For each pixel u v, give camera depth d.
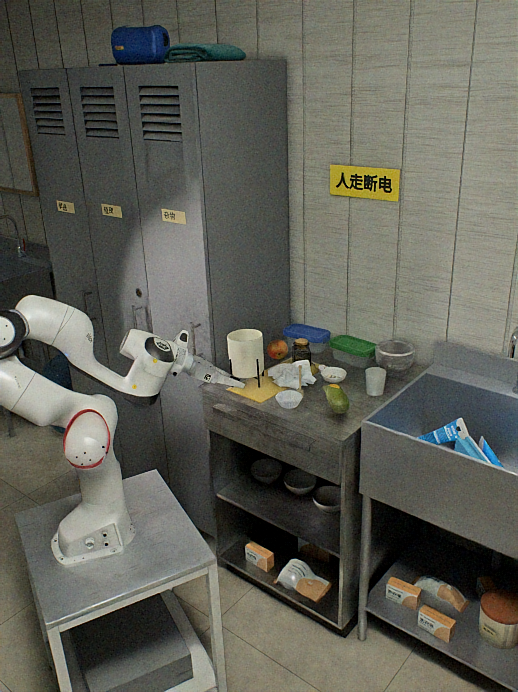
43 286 3.367
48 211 2.531
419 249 2.056
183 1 2.325
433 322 2.113
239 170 2.079
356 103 2.026
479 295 1.979
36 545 1.725
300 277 2.409
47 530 1.780
